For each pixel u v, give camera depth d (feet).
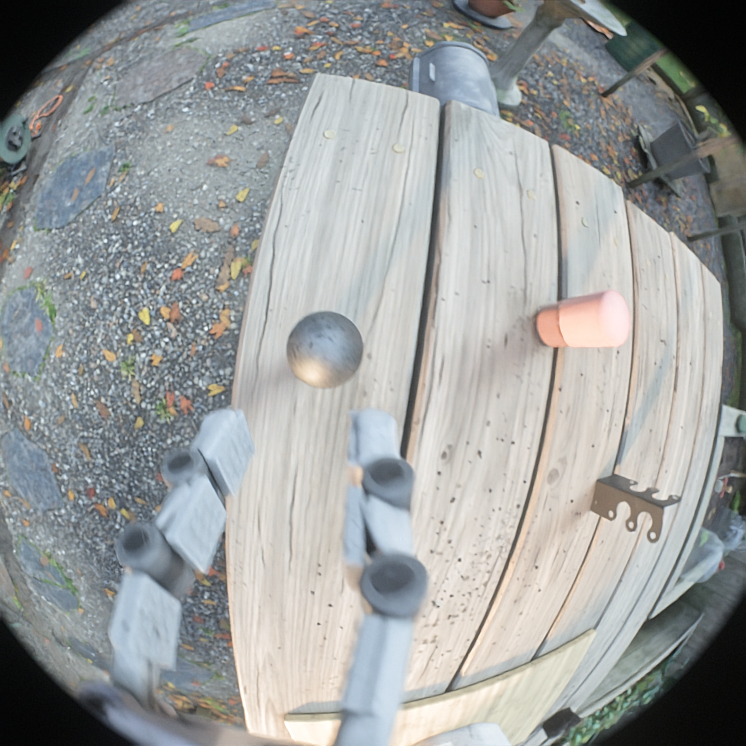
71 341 2.691
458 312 0.581
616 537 0.709
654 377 0.705
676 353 0.748
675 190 3.980
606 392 0.660
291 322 0.531
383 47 3.173
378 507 0.206
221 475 0.259
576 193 0.633
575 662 0.700
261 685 0.536
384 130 0.545
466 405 0.589
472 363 0.589
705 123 4.712
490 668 0.655
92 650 2.594
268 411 0.530
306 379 0.409
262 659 0.536
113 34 2.204
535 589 0.654
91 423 2.775
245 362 0.521
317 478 0.547
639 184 3.787
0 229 2.242
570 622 0.704
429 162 0.563
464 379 0.587
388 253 0.555
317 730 0.529
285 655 0.545
